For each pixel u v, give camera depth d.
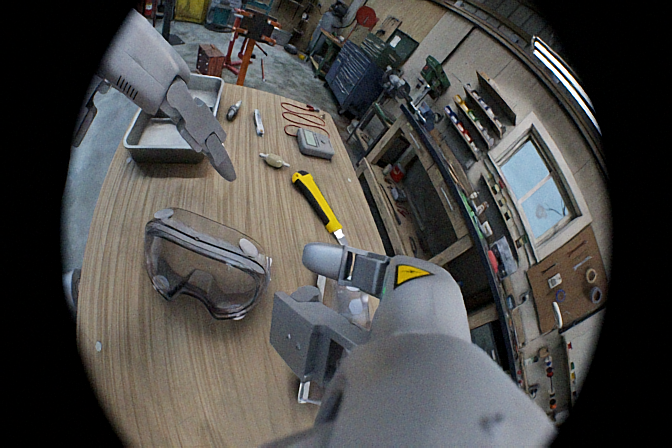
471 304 1.494
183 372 0.130
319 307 0.087
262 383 0.182
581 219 0.588
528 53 0.722
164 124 0.219
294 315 0.075
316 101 2.477
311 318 0.072
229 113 0.312
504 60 0.976
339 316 0.082
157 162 0.192
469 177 1.579
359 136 2.171
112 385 0.062
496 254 1.177
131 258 0.132
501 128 1.101
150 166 0.184
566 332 0.639
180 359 0.134
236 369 0.172
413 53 1.905
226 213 0.250
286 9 2.578
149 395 0.090
